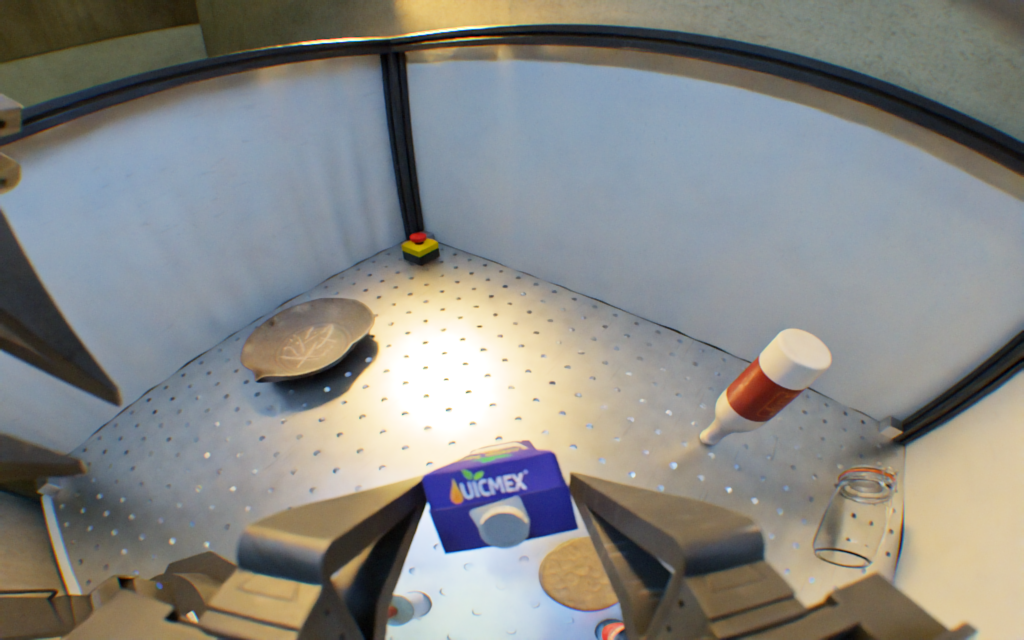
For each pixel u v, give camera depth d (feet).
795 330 1.232
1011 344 1.018
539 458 0.383
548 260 2.711
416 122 2.395
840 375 1.918
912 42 0.677
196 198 1.585
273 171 1.909
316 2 1.923
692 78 1.327
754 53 1.006
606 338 2.416
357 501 0.274
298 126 1.861
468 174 2.527
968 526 0.868
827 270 1.599
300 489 1.493
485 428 1.859
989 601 0.523
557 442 1.815
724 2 1.001
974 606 0.564
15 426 0.952
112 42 2.910
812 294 1.738
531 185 2.322
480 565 1.311
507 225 2.683
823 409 1.986
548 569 1.165
